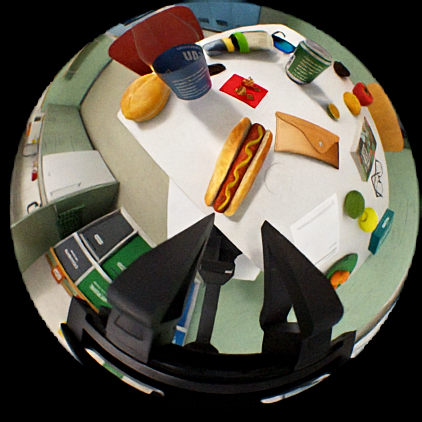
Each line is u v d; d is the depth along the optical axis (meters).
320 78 0.086
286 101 0.141
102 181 0.820
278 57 0.092
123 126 0.845
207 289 0.272
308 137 0.141
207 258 0.308
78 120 0.644
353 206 0.138
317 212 0.198
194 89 0.110
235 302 0.781
